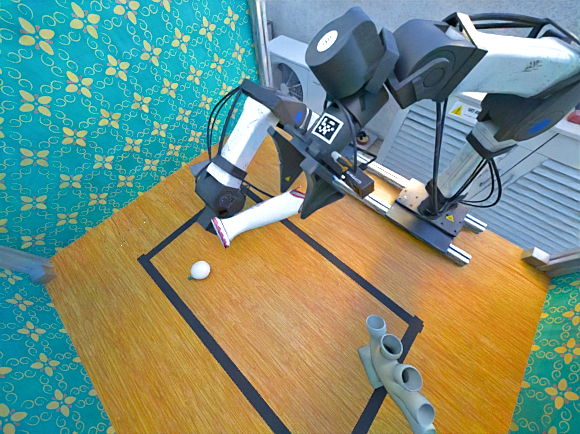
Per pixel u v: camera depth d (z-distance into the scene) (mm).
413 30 235
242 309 583
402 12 1271
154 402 489
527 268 620
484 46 223
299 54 1658
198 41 637
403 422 463
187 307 589
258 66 839
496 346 527
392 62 222
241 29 713
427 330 548
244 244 678
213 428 465
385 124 1833
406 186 732
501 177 1122
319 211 732
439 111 278
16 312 499
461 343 532
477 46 218
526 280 603
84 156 587
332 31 218
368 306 579
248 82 417
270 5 1795
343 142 283
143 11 511
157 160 754
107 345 548
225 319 572
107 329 567
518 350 522
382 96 263
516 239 1295
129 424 472
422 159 1346
